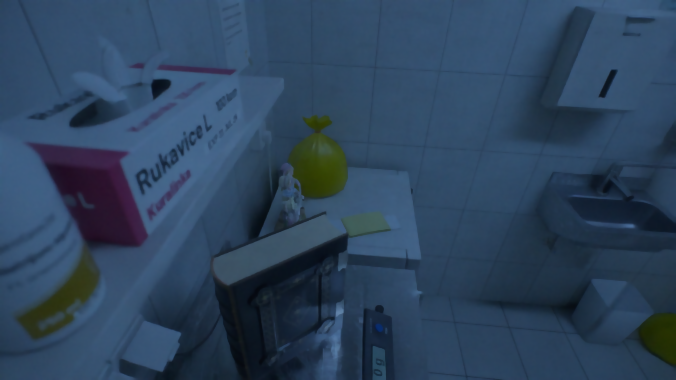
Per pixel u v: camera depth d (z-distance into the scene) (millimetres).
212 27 853
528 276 1921
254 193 1316
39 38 404
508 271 1913
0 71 364
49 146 242
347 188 1430
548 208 1553
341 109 1460
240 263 574
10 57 373
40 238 170
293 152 1313
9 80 374
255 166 1303
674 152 1443
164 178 283
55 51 427
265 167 1446
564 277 1902
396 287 990
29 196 163
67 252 187
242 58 1074
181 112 299
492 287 1996
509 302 2054
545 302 2030
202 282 908
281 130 1540
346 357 751
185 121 307
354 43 1306
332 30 1287
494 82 1344
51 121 275
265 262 577
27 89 395
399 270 1043
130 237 255
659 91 1311
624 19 1081
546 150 1486
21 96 388
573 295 1977
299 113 1486
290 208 1134
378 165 1599
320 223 664
